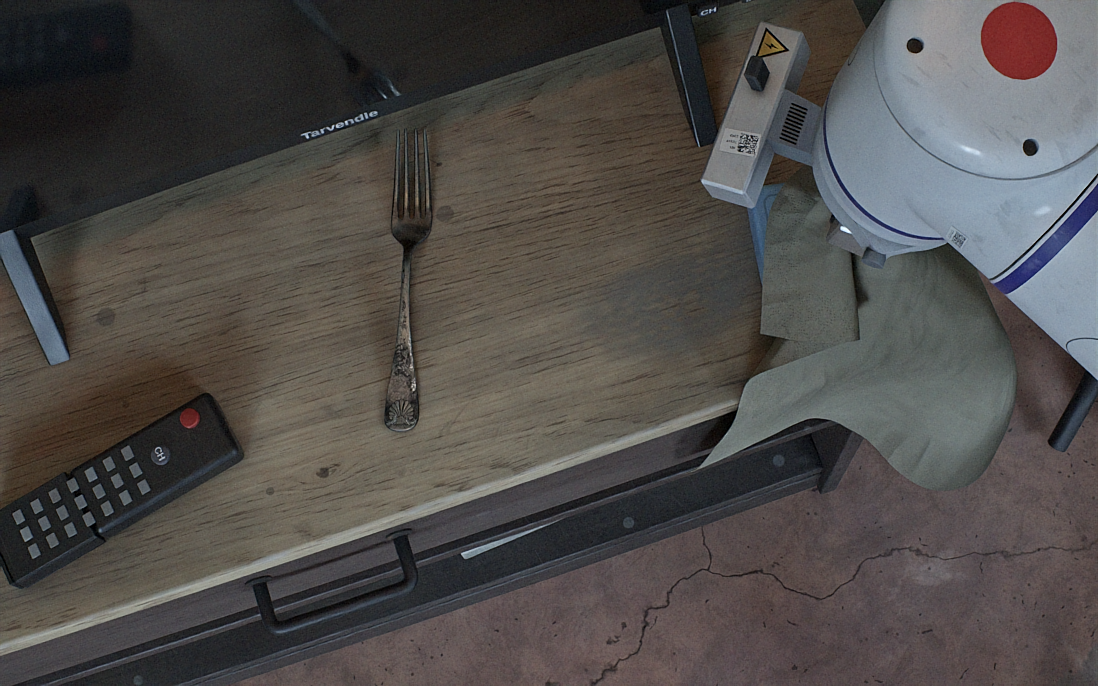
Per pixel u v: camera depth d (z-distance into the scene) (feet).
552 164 3.189
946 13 1.802
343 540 3.006
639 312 3.079
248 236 3.182
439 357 3.076
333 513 2.992
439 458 3.013
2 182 2.802
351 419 3.048
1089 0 1.804
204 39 2.601
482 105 3.240
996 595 4.863
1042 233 1.925
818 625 4.873
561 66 3.257
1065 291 1.948
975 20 1.801
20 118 2.627
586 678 4.870
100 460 2.981
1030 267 1.961
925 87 1.796
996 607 4.851
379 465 3.016
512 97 3.242
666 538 4.991
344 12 2.670
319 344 3.100
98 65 2.562
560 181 3.176
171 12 2.494
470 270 3.128
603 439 3.004
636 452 3.328
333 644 4.833
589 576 4.970
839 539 4.952
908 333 3.006
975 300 3.013
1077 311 1.956
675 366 3.040
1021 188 1.875
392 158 3.216
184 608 3.325
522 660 4.901
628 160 3.181
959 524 4.940
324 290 3.135
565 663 4.889
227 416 3.065
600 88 3.236
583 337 3.070
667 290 3.087
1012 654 4.802
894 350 3.031
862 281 2.920
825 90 3.204
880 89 1.883
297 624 3.248
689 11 3.049
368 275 3.139
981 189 1.887
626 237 3.129
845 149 2.136
